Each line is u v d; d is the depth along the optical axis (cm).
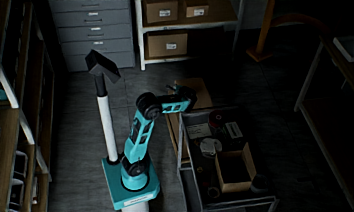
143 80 394.5
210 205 208.5
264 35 404.6
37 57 332.4
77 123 354.1
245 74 405.8
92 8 339.6
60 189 309.1
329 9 429.8
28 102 298.4
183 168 299.6
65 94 377.4
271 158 336.0
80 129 349.7
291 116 369.0
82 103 370.5
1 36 228.2
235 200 210.1
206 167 226.4
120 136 346.0
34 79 314.9
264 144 345.8
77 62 381.6
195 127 246.1
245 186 211.8
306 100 361.1
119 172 214.1
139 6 345.7
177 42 388.7
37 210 281.6
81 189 309.6
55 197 304.4
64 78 391.9
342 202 310.6
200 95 301.6
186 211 277.2
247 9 424.8
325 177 325.3
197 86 313.1
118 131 349.7
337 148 325.5
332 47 297.3
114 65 171.3
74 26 350.2
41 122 331.1
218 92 387.0
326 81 402.5
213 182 219.9
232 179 221.2
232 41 441.4
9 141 226.5
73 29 352.4
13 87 250.7
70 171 320.3
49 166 310.1
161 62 413.7
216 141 235.6
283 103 380.0
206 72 405.8
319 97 386.9
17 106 242.9
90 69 160.1
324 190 317.1
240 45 437.1
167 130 352.5
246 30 445.2
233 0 412.8
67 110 364.0
